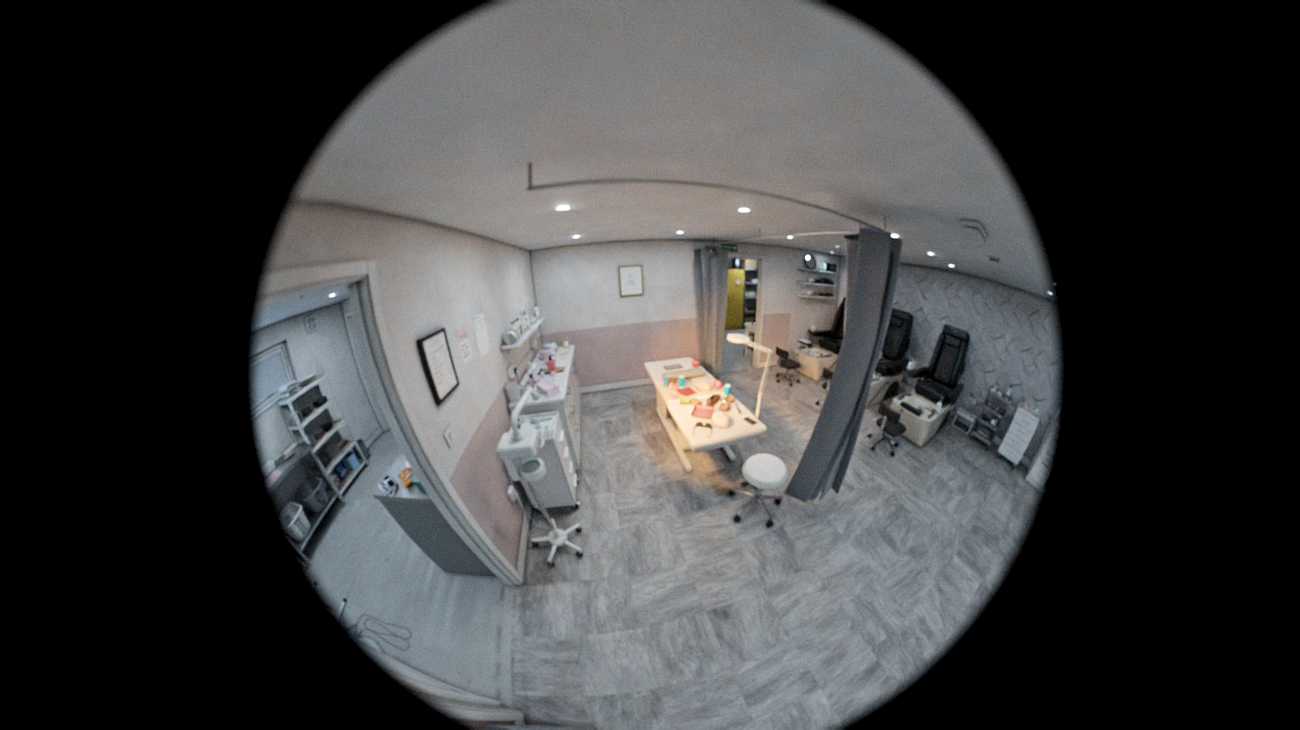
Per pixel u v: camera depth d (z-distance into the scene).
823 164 0.630
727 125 0.495
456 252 1.224
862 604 0.913
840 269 4.415
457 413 1.180
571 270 3.404
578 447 2.570
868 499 1.734
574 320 3.675
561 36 0.158
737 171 0.851
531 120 0.397
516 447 1.205
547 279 3.364
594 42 0.188
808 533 1.598
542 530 1.778
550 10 0.097
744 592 1.260
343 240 0.370
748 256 3.911
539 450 1.697
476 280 1.544
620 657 0.890
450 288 1.183
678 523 1.877
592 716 0.502
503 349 2.061
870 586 1.009
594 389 4.128
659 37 0.188
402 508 0.938
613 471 2.481
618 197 1.246
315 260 0.269
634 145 0.633
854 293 1.174
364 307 0.547
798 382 4.084
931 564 0.898
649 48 0.216
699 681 0.728
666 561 1.556
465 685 0.462
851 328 1.248
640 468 2.515
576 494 2.183
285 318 0.893
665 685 0.718
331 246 0.322
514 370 2.193
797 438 2.750
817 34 0.114
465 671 0.557
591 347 3.885
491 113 0.317
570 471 1.979
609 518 1.939
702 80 0.309
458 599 1.038
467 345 1.392
